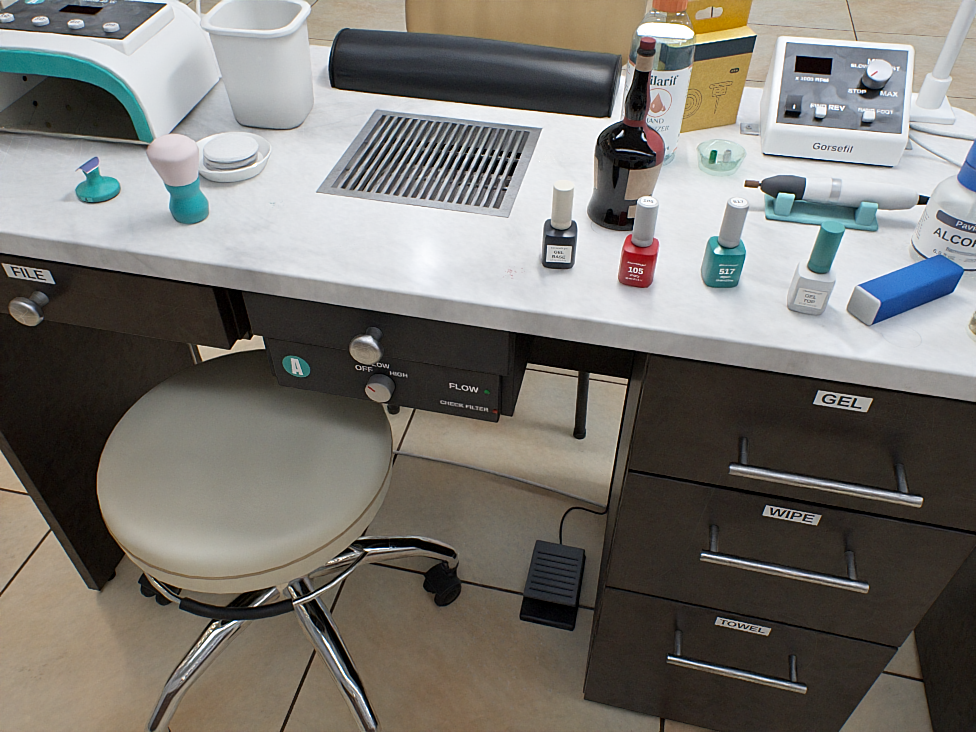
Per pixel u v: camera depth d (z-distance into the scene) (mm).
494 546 1380
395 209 766
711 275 669
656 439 732
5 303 813
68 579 1334
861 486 665
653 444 738
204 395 989
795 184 740
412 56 927
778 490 741
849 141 812
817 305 641
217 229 739
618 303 662
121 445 939
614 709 1177
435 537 1393
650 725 1161
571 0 1334
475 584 1327
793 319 647
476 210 763
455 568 1258
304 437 938
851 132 809
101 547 1285
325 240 727
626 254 658
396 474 1495
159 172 706
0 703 1186
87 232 733
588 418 1602
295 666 1223
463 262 703
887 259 708
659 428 722
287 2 864
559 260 688
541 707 1178
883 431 665
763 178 810
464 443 1552
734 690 1003
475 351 710
